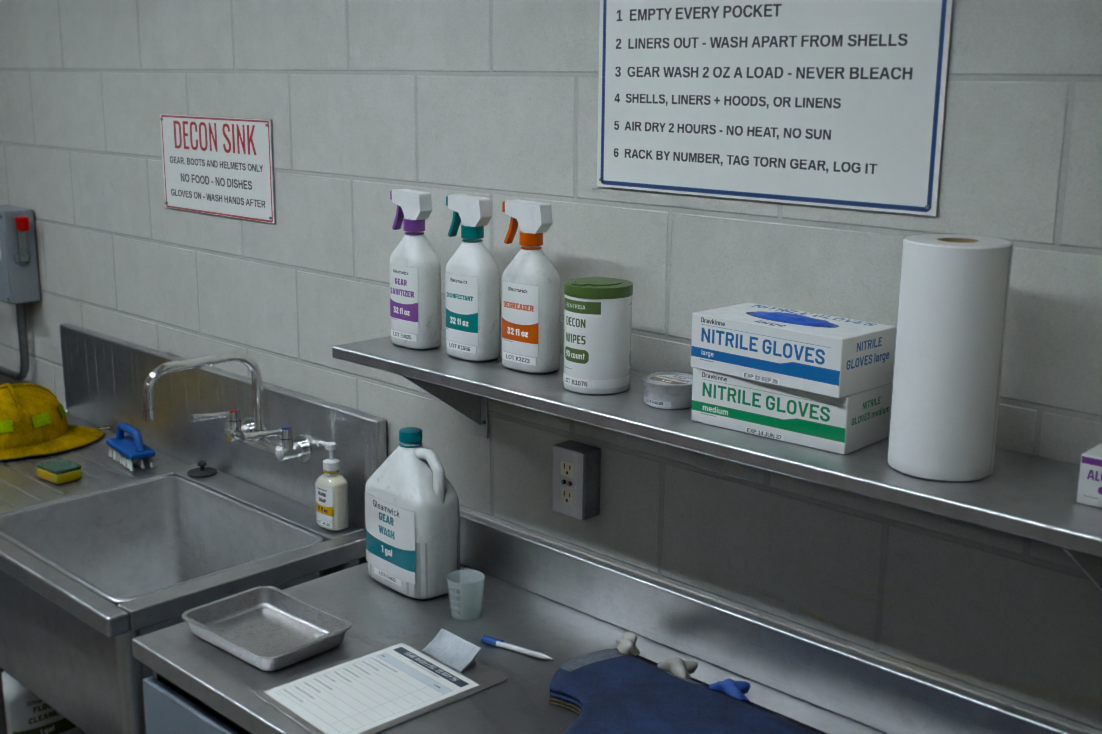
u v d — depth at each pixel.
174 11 2.891
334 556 2.527
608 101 2.027
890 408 1.688
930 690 1.764
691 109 1.915
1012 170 1.590
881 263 1.738
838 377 1.584
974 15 1.593
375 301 2.539
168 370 2.581
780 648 1.936
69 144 3.351
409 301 2.191
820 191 1.782
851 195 1.749
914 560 1.775
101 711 2.386
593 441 2.175
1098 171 1.517
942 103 1.636
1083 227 1.540
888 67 1.680
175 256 3.058
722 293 1.935
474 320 2.099
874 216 1.735
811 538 1.891
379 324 2.541
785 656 1.931
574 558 2.221
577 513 2.166
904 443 1.531
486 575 2.393
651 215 2.008
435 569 2.269
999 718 1.697
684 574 2.078
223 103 2.809
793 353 1.627
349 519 2.668
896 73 1.674
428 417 2.479
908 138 1.676
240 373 2.936
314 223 2.642
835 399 1.609
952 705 1.744
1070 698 1.646
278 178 2.707
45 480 2.964
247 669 2.008
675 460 2.053
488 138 2.239
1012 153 1.587
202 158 2.896
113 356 3.299
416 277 2.174
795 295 1.844
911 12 1.646
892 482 1.508
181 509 2.967
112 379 3.324
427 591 2.270
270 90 2.677
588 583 2.207
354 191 2.530
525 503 2.321
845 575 1.859
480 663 2.027
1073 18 1.510
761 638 1.958
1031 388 1.617
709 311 1.748
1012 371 1.632
